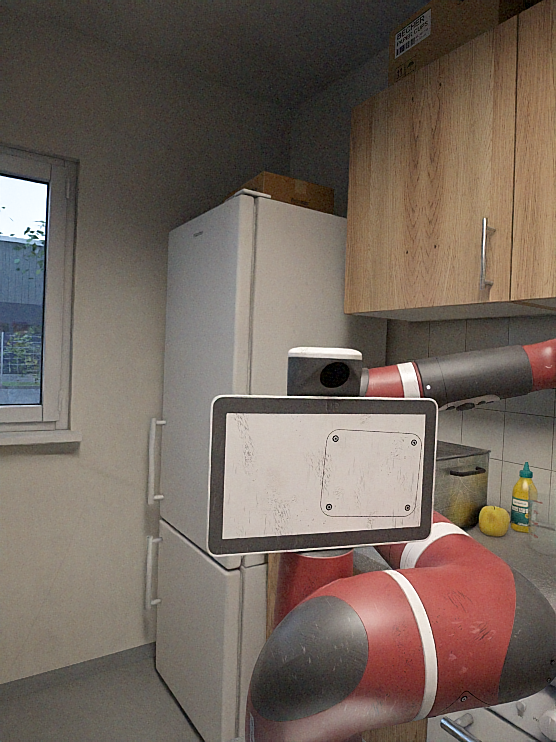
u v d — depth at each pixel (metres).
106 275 2.006
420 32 1.408
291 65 2.092
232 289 1.534
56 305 1.916
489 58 1.195
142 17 1.811
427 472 0.556
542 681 0.460
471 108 1.237
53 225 1.898
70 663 1.977
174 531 1.886
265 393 1.580
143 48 2.003
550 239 1.068
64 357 1.961
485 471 1.275
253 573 1.579
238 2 1.718
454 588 0.480
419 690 0.425
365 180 1.554
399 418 0.545
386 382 0.826
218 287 1.613
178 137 2.154
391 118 1.466
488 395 0.820
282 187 1.736
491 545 1.199
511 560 1.108
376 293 1.506
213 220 1.655
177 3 1.732
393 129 1.459
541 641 0.461
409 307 1.397
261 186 1.710
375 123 1.522
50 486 1.915
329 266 1.707
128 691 1.937
